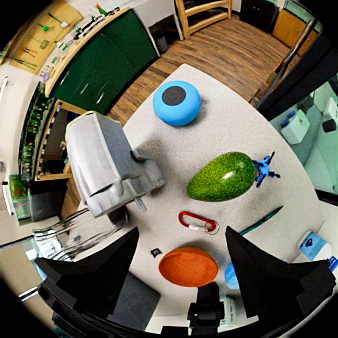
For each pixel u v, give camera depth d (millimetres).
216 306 114
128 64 955
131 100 1258
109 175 98
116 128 145
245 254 51
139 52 900
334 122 85
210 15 801
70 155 98
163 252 234
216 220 207
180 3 437
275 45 726
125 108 1276
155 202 235
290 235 161
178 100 168
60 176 1303
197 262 207
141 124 240
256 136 188
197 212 216
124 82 1134
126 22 469
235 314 112
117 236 263
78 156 94
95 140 103
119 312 112
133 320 105
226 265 199
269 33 694
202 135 212
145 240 243
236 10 671
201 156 213
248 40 856
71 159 97
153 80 1191
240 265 53
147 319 125
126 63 926
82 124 101
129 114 1261
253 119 188
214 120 206
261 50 828
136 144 243
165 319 224
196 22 908
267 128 181
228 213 202
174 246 227
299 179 161
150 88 1200
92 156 96
